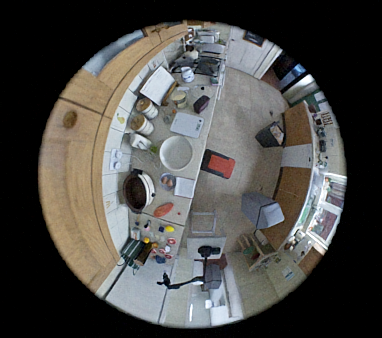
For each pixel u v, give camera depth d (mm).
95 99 73
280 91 1112
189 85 567
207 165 1064
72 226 57
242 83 1256
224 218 1640
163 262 768
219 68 523
